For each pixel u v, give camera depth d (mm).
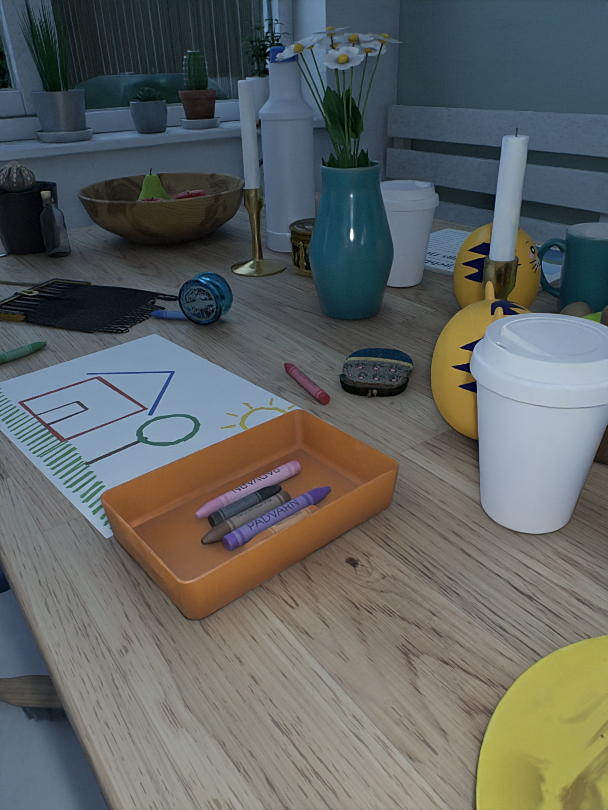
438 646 338
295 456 496
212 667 331
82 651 343
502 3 1469
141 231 1032
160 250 1067
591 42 1336
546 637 341
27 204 1028
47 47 1283
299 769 282
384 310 783
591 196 1375
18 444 532
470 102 1618
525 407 360
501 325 393
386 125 1826
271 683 321
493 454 396
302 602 368
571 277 720
